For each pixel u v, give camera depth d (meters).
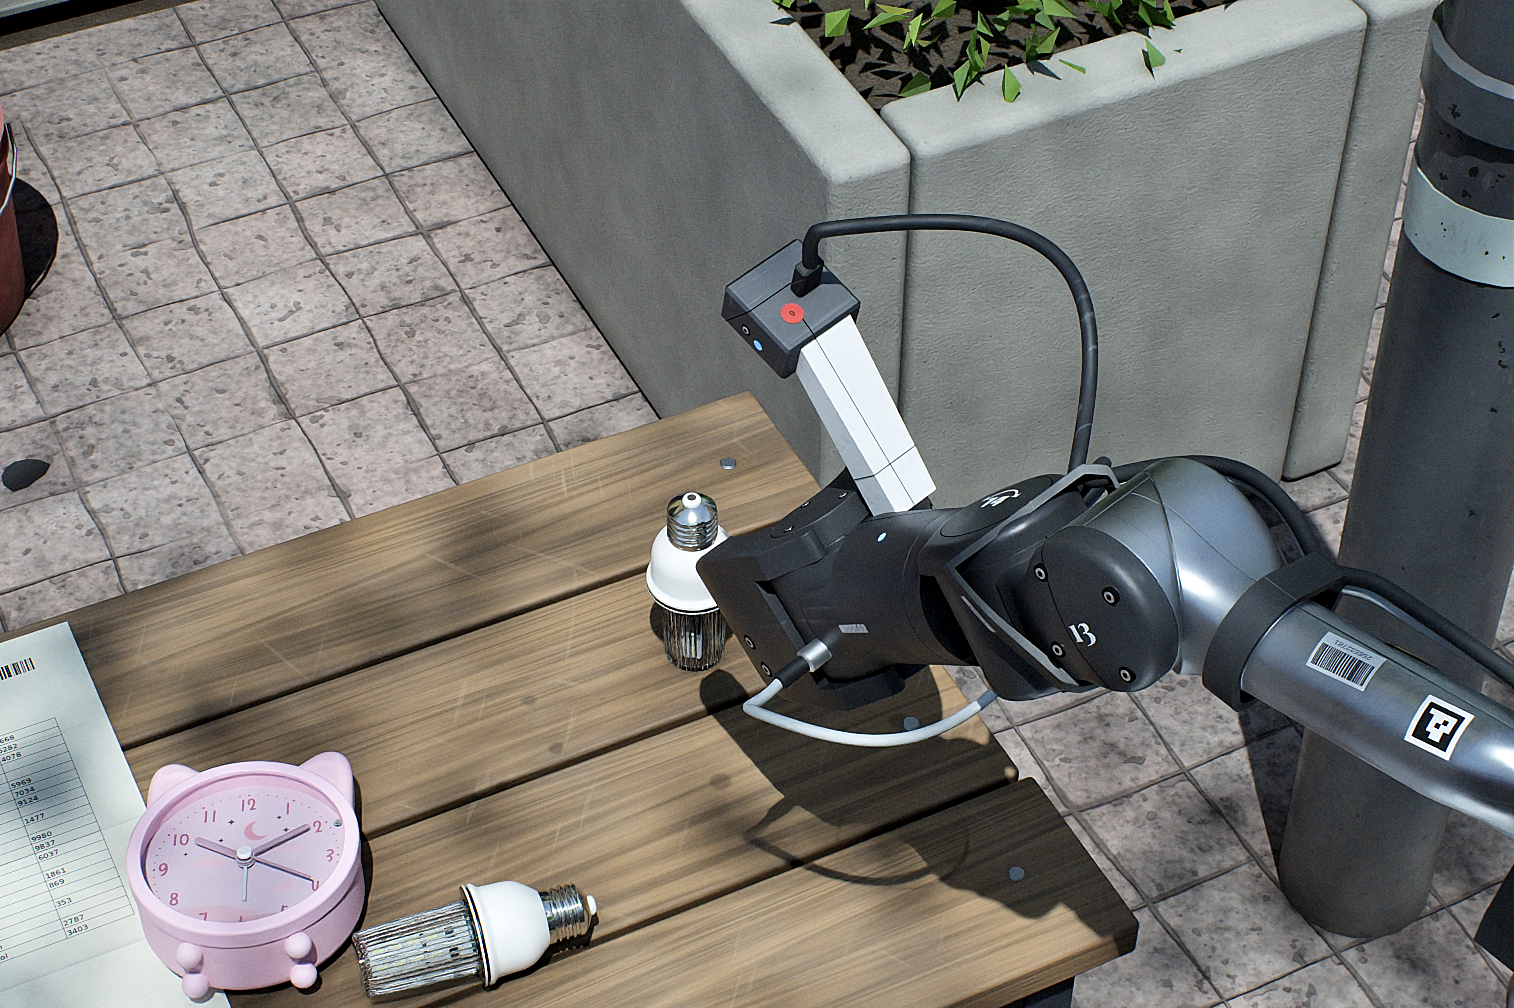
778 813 1.374
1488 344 1.697
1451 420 1.748
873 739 1.122
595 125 2.453
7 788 1.382
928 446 2.228
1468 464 1.770
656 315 2.464
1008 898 1.336
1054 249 1.092
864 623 1.131
